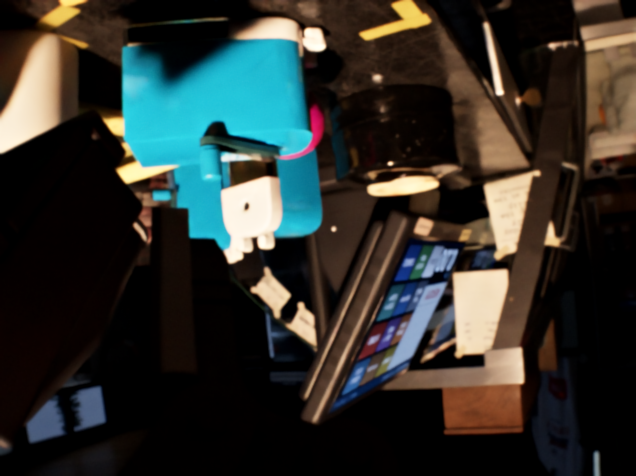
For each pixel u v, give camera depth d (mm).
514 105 673
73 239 133
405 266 664
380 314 664
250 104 302
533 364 1288
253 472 68
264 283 1180
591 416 3707
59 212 130
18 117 268
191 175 591
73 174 136
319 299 909
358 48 372
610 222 4332
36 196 124
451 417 1120
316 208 529
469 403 1103
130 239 162
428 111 454
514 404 1057
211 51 301
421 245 685
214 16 303
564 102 897
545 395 2509
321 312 907
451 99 485
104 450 5318
